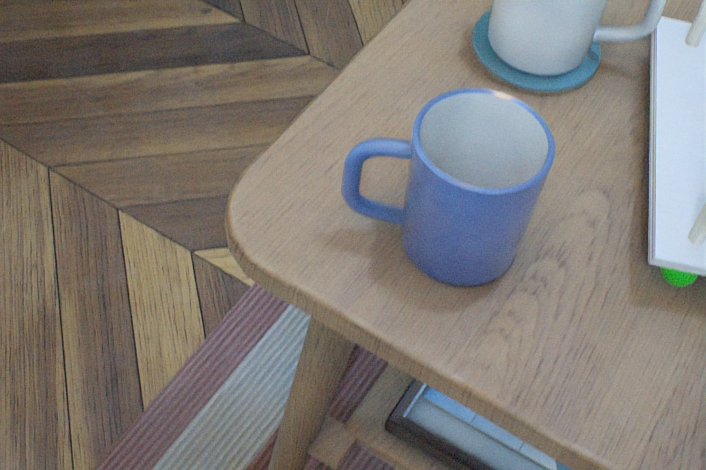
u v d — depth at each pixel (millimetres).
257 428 1150
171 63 1474
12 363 1182
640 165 820
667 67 825
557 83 856
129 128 1398
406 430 970
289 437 967
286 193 780
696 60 834
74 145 1375
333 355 875
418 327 719
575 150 825
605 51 894
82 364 1188
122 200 1327
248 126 1415
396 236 764
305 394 918
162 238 1297
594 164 818
